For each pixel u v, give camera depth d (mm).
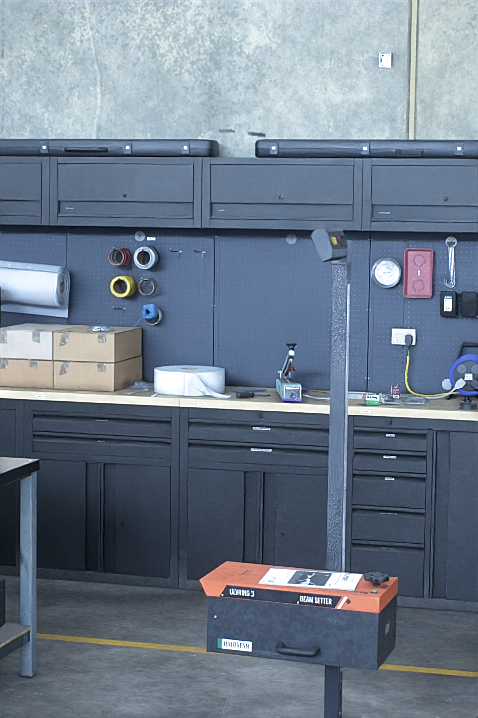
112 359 7648
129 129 8030
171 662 6336
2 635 5942
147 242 8029
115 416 7554
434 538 7229
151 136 8003
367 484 7263
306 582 4863
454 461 7148
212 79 7893
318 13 7724
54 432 7647
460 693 5981
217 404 7399
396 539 7252
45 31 8098
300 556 7379
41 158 7881
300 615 4794
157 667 6265
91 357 7674
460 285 7636
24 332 7763
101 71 8040
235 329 7950
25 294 7966
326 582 4869
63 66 8090
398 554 7256
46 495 7685
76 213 7884
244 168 7616
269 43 7801
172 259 8003
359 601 4732
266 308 7899
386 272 7714
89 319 8149
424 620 7036
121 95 8024
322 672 6227
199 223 7699
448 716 5707
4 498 7744
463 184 7350
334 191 7512
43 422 7653
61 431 7633
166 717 5654
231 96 7876
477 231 7354
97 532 7658
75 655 6417
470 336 7646
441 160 7367
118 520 7599
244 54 7839
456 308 7640
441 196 7382
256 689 5997
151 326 8065
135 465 7550
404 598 7267
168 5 7917
